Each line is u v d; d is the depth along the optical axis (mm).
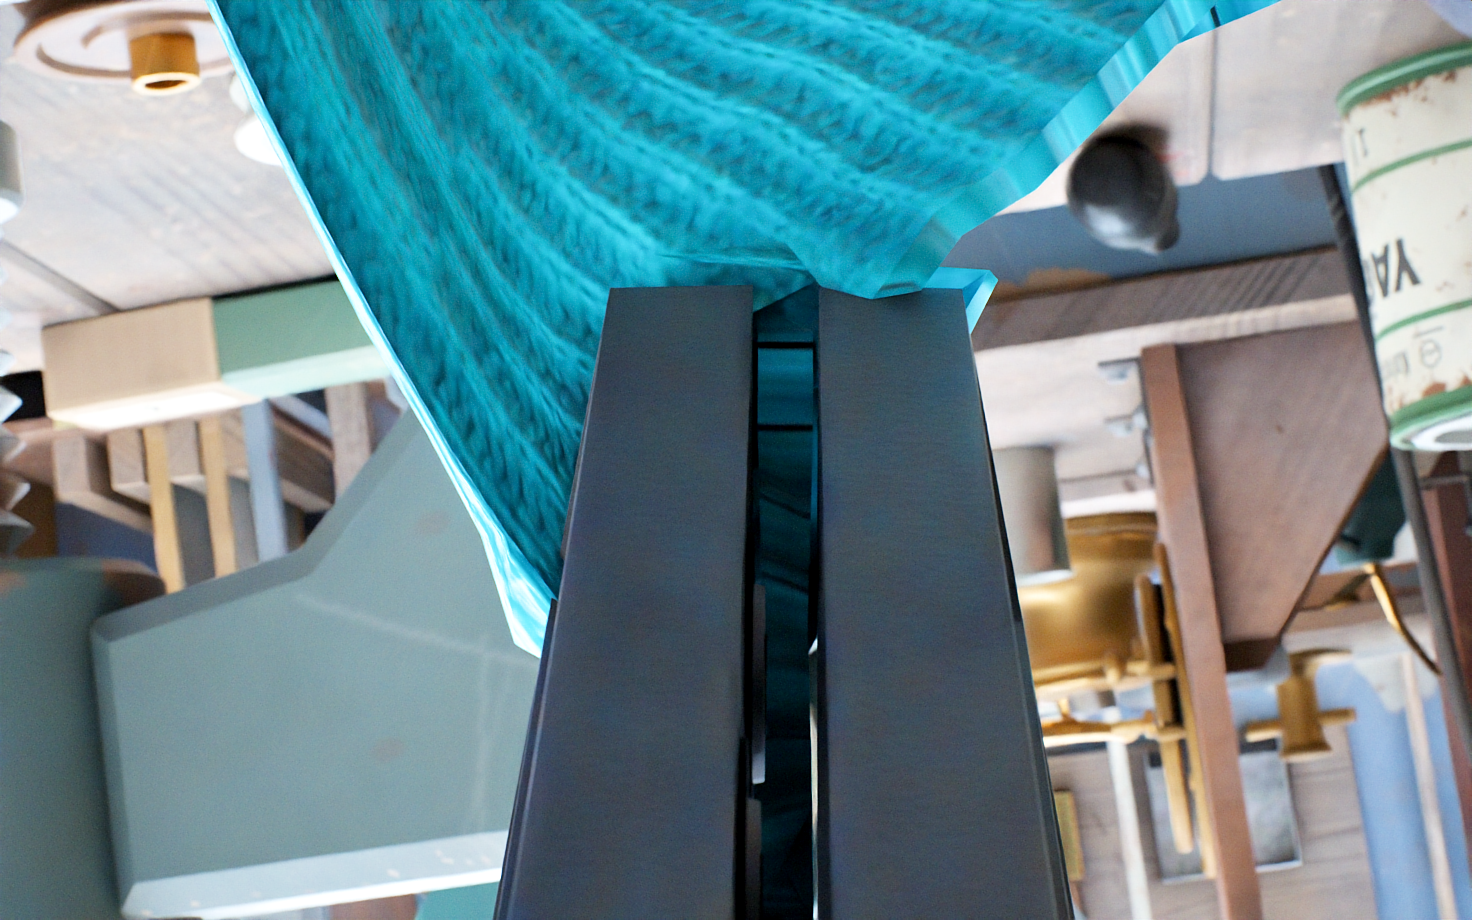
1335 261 1841
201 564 5071
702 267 114
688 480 96
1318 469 1886
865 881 74
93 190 1020
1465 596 2705
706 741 80
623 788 78
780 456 114
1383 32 1038
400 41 116
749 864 81
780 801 108
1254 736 3150
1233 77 1068
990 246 1872
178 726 613
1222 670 1863
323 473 5337
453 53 118
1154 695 1938
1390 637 3078
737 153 115
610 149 117
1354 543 2201
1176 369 1887
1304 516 1884
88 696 620
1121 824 5092
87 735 618
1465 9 808
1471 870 2809
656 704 82
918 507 94
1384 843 5245
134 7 796
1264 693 5296
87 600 623
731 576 90
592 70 119
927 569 90
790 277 114
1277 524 1885
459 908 1322
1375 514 2204
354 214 112
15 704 613
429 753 607
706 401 102
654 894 74
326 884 611
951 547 92
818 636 109
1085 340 1853
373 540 613
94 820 616
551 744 80
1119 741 5105
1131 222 1112
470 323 114
